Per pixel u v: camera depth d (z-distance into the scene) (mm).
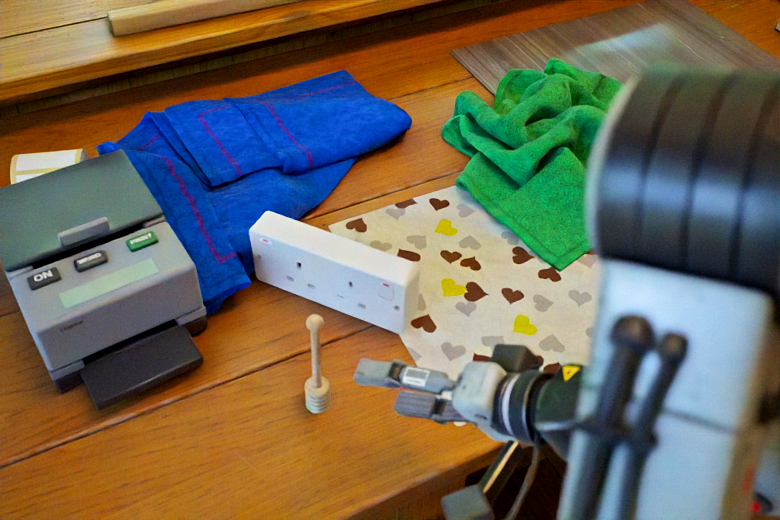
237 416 642
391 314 690
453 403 496
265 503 589
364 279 675
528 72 957
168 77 1020
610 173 215
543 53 1053
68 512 579
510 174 830
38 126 905
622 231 217
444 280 756
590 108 836
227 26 922
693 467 209
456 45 1065
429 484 616
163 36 901
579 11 1144
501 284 755
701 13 1147
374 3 986
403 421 644
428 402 573
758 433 223
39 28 904
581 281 761
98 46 882
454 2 1141
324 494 596
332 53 1039
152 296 638
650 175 209
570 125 824
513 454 462
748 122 199
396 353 693
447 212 825
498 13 1131
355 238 792
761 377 212
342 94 954
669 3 1165
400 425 641
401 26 1095
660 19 1130
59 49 874
